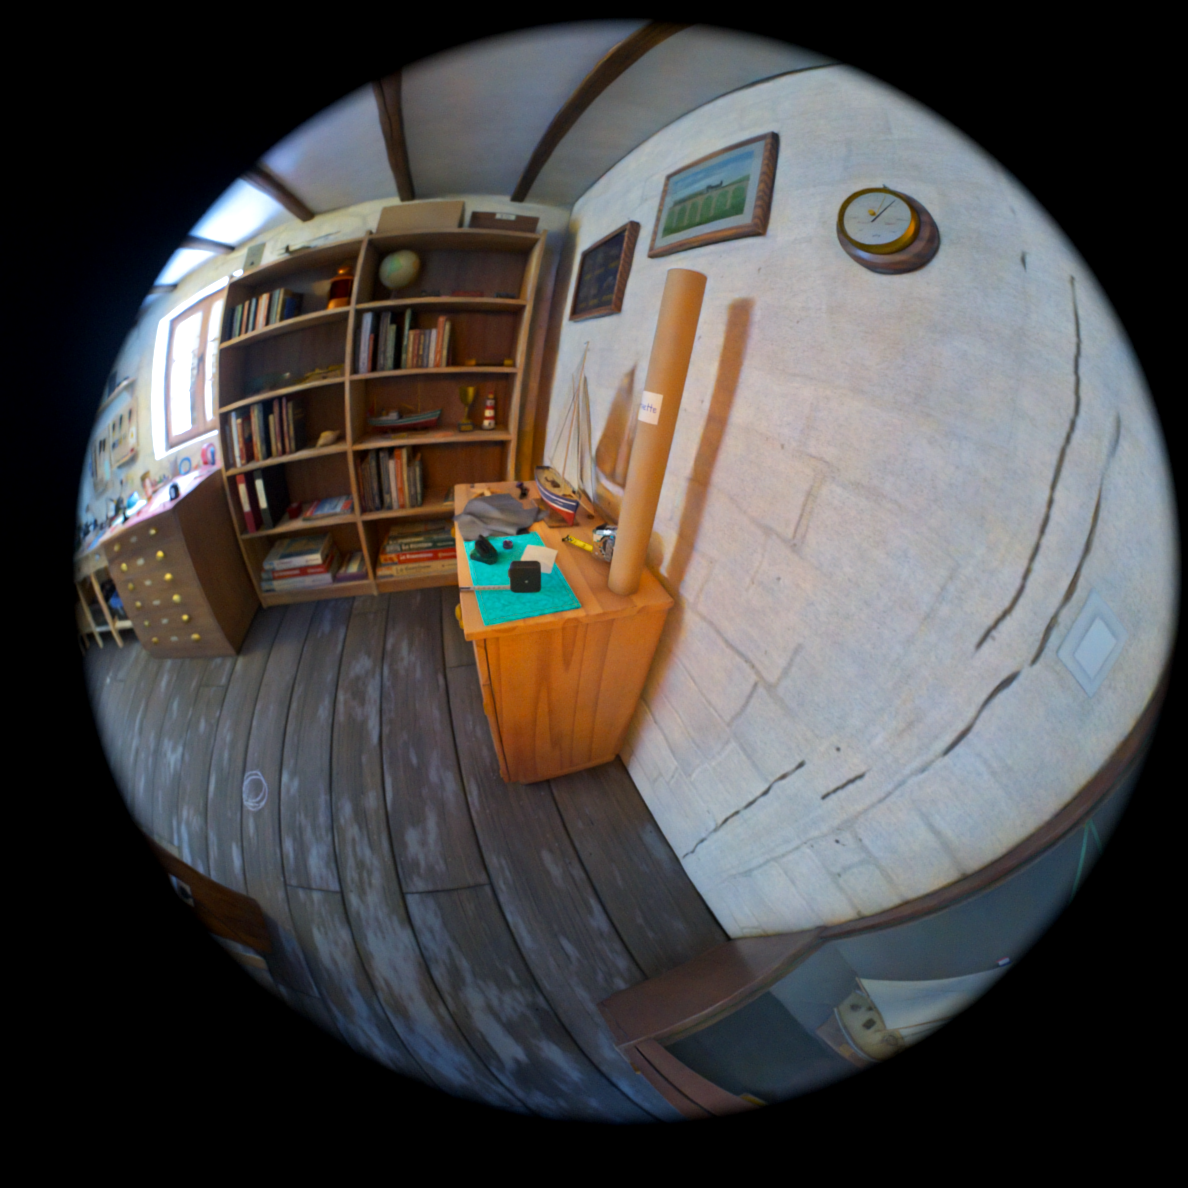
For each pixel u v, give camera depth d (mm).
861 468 360
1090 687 82
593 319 1004
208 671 742
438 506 1533
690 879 792
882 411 314
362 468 1253
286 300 621
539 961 489
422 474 1546
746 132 250
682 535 730
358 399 1151
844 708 405
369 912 436
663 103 273
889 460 322
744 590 578
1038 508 157
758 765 557
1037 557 165
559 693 759
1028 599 176
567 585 697
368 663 1218
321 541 1403
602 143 529
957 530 256
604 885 744
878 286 251
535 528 885
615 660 775
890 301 246
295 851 461
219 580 824
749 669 579
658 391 500
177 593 569
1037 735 142
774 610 518
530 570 624
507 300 1113
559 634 653
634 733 1035
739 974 308
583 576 741
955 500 254
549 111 310
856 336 310
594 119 376
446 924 513
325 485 1366
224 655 860
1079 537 111
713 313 529
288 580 1263
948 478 257
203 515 681
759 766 554
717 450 594
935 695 279
